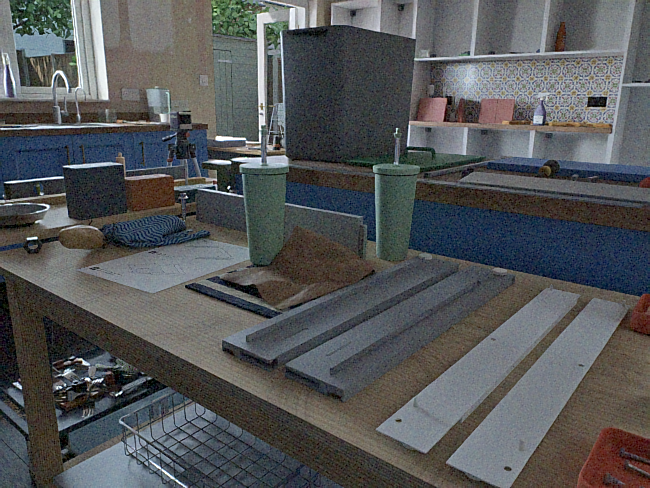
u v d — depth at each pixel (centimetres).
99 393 150.9
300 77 147.6
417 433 47.8
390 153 165.3
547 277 100.9
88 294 83.6
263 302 80.2
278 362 61.2
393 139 165.0
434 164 134.3
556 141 464.5
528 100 474.4
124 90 393.0
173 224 116.4
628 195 93.4
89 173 124.8
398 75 160.0
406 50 160.7
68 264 98.6
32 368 108.1
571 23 439.0
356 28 139.7
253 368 61.2
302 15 545.4
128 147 337.8
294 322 70.2
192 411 140.3
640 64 414.2
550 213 96.7
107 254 105.3
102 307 78.5
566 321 75.8
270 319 71.0
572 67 446.6
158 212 138.8
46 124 339.6
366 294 80.8
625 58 390.2
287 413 52.8
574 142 455.4
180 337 68.9
